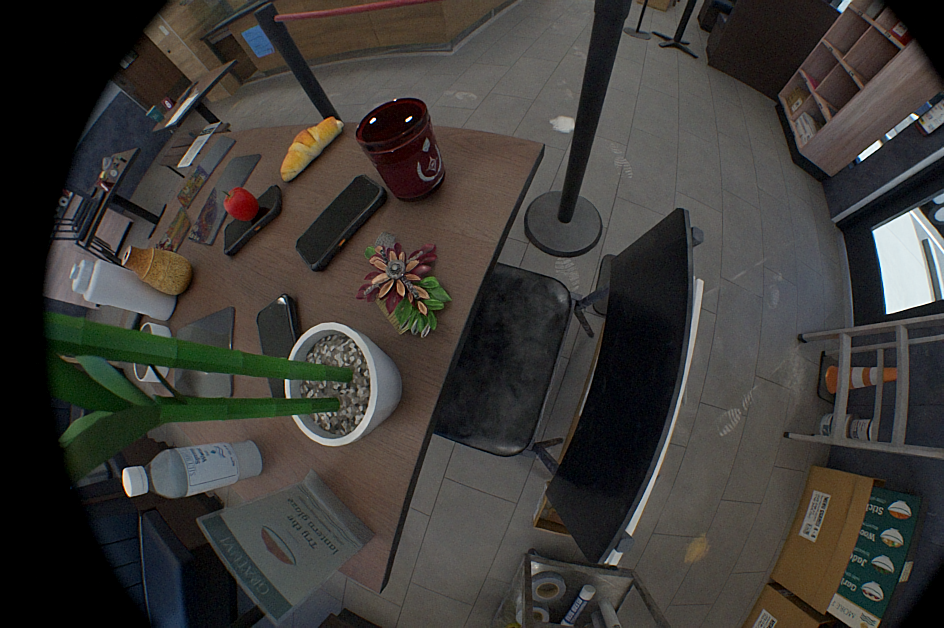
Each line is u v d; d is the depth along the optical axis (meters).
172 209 0.426
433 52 1.607
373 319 0.350
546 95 1.433
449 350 0.342
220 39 1.112
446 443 1.026
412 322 0.326
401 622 0.812
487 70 1.510
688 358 0.490
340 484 0.301
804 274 1.195
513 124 1.364
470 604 0.857
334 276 0.364
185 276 0.339
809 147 1.196
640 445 0.259
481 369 0.639
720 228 1.236
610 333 0.434
